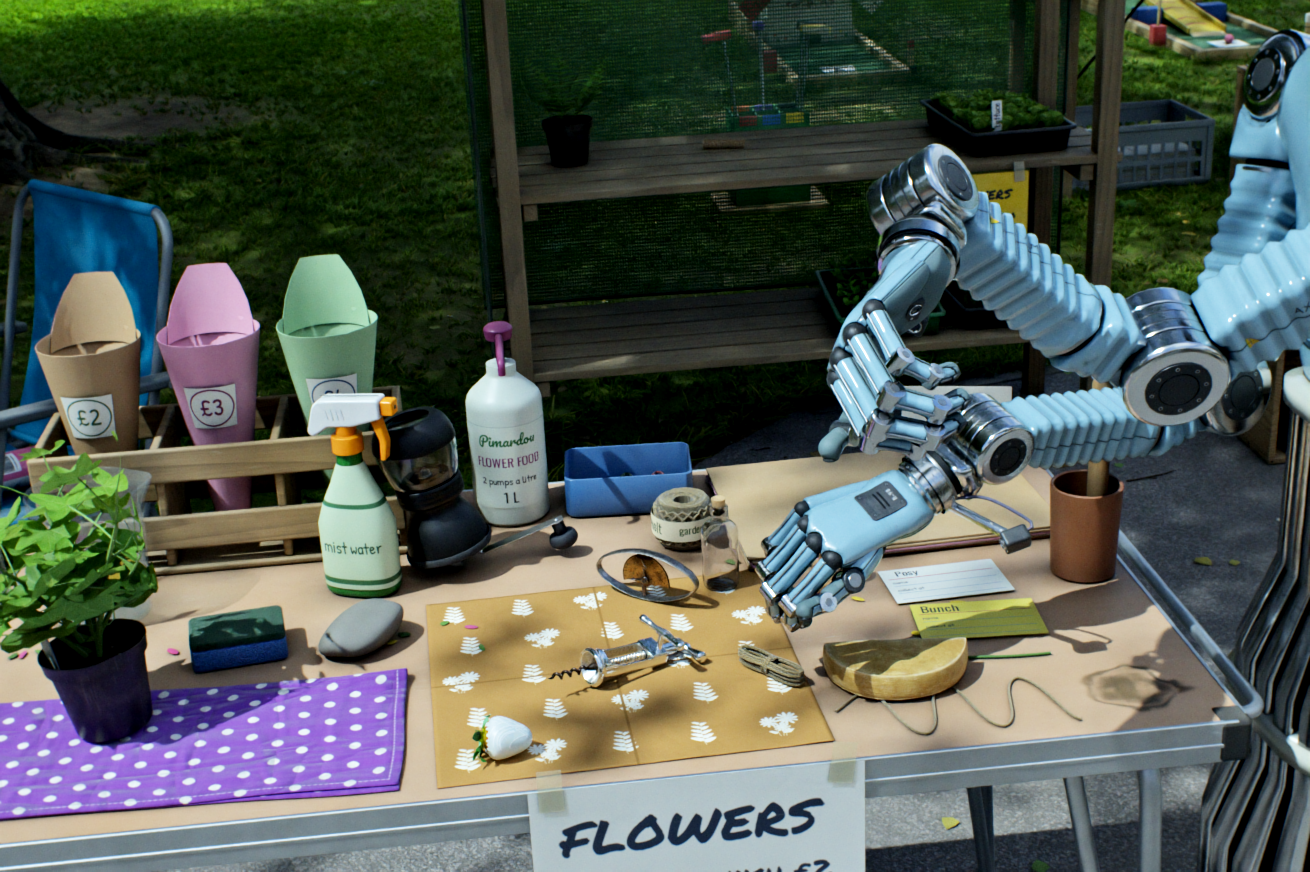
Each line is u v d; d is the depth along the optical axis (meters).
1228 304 1.516
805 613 1.615
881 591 1.897
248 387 1.992
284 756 1.640
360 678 1.756
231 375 1.966
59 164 7.160
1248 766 1.885
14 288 3.381
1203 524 3.633
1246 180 1.809
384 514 1.906
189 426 2.000
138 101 8.351
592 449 2.172
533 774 1.597
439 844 2.719
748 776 1.585
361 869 2.669
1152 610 1.831
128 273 3.189
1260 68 1.798
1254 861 1.852
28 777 1.627
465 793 1.576
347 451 1.879
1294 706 1.793
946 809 2.744
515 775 1.597
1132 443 1.771
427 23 10.118
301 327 2.036
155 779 1.614
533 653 1.803
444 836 1.578
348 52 9.340
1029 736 1.620
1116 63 3.641
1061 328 1.500
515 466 2.057
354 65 8.975
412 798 1.572
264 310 5.257
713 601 1.891
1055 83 4.064
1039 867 2.594
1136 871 2.579
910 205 1.408
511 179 3.591
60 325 2.007
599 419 4.324
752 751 1.618
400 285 5.429
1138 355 1.522
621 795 1.577
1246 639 1.886
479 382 2.059
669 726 1.662
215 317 2.036
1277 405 3.838
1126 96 7.465
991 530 1.679
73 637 1.706
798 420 4.260
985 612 1.836
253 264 5.715
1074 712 1.655
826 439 1.304
